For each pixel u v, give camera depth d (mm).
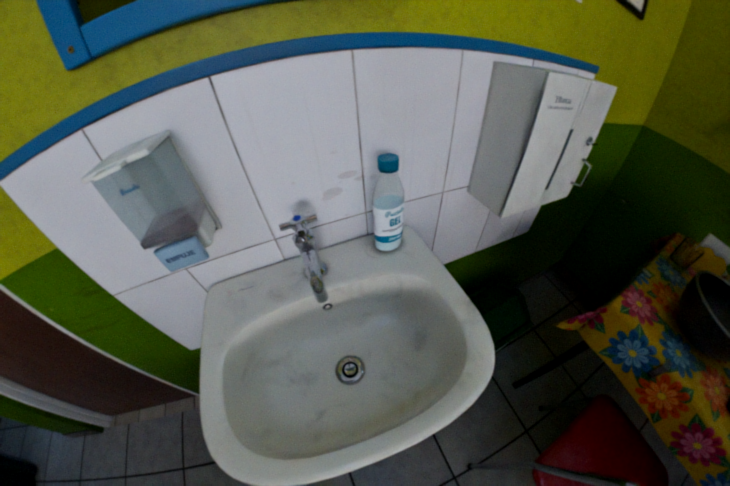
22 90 116
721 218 477
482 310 818
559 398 906
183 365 637
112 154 213
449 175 504
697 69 381
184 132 261
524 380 895
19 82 109
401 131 390
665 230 725
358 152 391
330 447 316
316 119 326
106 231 288
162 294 423
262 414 366
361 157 400
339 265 474
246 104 273
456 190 546
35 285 265
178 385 712
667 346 351
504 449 801
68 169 205
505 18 292
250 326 395
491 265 952
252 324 397
